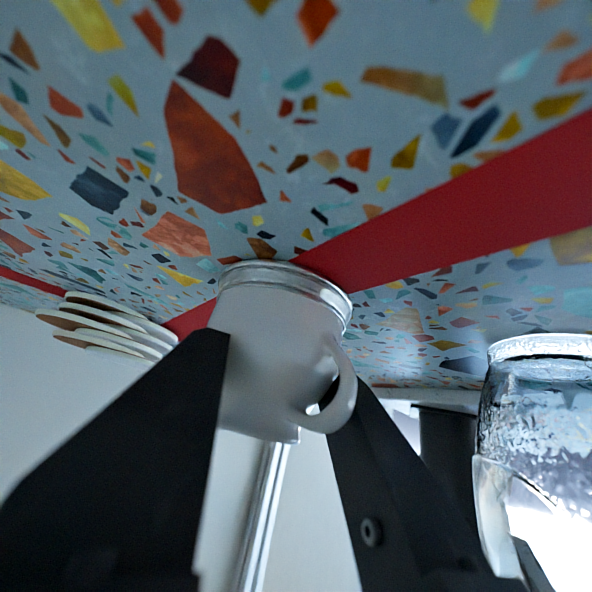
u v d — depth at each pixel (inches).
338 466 4.15
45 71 2.87
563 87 2.10
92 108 3.09
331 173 3.13
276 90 2.49
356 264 4.58
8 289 11.41
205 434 2.67
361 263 4.52
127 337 10.07
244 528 20.02
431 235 3.63
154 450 2.33
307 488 95.51
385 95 2.34
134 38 2.41
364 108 2.46
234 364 4.30
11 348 14.32
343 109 2.50
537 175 2.66
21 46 2.72
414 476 3.70
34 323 15.09
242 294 4.85
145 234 5.21
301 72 2.32
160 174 3.73
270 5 2.02
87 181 4.21
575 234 3.17
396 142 2.66
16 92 3.16
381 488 3.34
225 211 4.12
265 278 4.84
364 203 3.41
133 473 2.13
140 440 2.34
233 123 2.85
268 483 20.57
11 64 2.90
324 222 3.87
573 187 2.71
